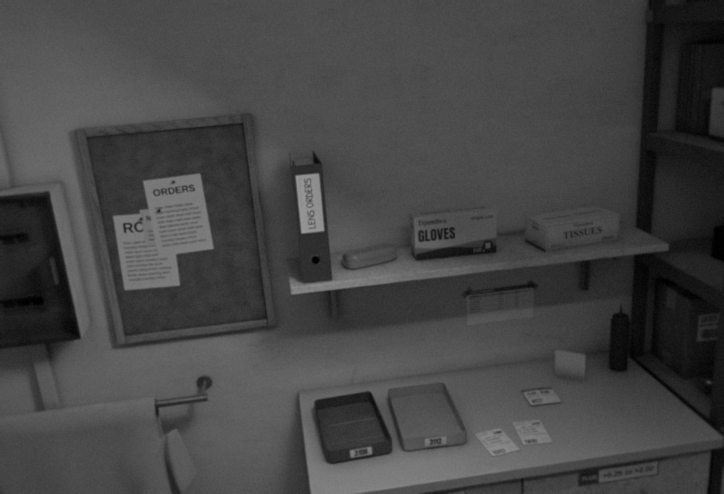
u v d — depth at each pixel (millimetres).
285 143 1837
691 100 1856
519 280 2053
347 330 2025
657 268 1960
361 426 1840
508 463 1649
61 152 1765
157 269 1874
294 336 2007
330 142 1853
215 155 1805
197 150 1795
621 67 1901
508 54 1848
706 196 2055
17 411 1958
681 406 1830
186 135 1780
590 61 1884
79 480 1910
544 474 1644
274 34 1751
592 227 1835
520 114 1902
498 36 1830
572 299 2097
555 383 1992
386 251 1821
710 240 2059
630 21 1867
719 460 1800
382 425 1817
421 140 1885
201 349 1979
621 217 2038
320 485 1622
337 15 1758
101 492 1938
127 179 1792
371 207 1923
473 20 1808
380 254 1814
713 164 1660
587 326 2132
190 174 1811
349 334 2029
